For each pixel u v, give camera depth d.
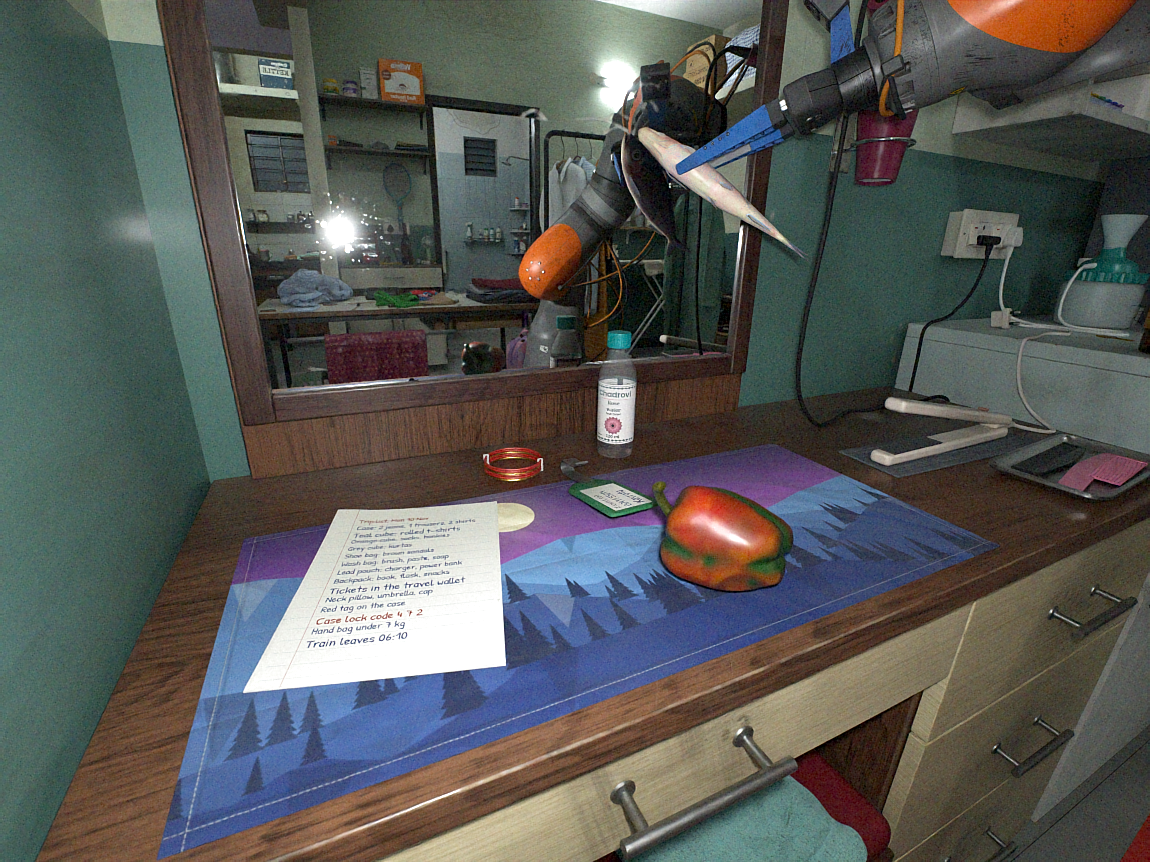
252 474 0.549
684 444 0.670
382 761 0.249
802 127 0.522
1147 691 0.911
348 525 0.456
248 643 0.322
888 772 0.539
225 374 0.538
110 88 0.416
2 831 0.198
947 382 0.901
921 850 0.620
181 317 0.506
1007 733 0.614
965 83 0.446
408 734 0.264
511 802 0.254
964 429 0.684
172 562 0.423
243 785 0.235
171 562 0.421
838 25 0.476
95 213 0.364
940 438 0.649
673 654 0.319
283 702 0.280
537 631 0.337
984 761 0.610
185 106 0.424
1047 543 0.447
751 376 0.848
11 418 0.244
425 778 0.243
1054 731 0.631
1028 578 0.483
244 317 0.490
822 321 0.877
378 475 0.567
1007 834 0.792
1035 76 0.435
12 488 0.238
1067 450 0.644
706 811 0.301
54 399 0.283
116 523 0.336
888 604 0.368
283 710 0.275
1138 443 0.679
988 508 0.510
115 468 0.346
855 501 0.519
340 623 0.340
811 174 0.771
